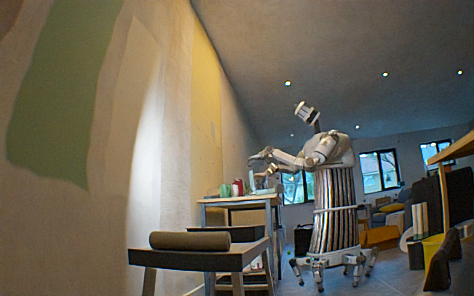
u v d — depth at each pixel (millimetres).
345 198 1856
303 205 6438
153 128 1370
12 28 463
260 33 2725
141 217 1130
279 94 4131
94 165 865
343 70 3446
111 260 846
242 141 4105
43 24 598
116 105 1047
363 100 4377
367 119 5279
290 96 4206
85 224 757
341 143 1968
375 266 1955
